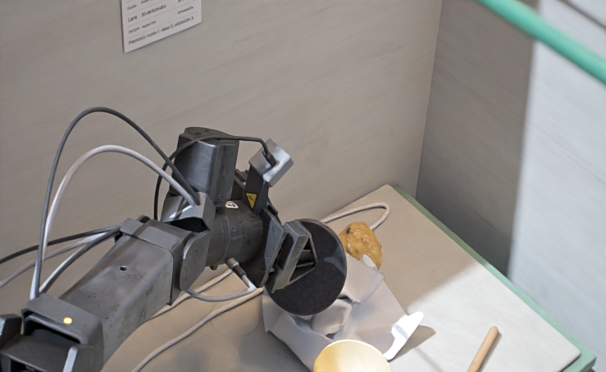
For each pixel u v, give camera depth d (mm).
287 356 1341
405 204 1577
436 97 1573
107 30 1119
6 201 1137
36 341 844
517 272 1551
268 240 1142
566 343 1387
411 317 1354
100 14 1103
